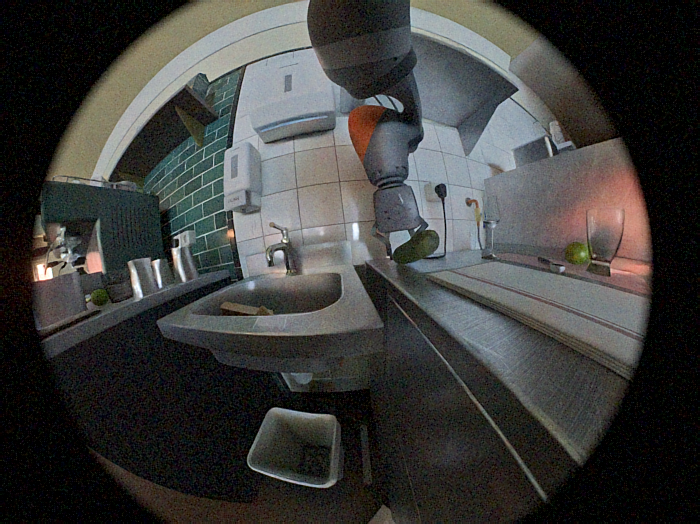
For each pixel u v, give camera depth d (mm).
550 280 73
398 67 64
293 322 138
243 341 121
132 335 94
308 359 175
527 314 51
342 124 353
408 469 86
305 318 145
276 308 390
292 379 607
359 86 98
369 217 437
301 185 408
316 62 176
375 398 417
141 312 127
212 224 423
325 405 614
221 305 265
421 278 197
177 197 377
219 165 366
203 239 434
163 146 243
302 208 426
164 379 130
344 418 528
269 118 259
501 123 283
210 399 227
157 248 339
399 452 133
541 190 156
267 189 405
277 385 617
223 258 456
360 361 574
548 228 166
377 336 120
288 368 181
